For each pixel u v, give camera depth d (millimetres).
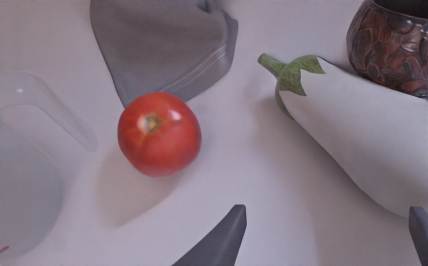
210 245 122
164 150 327
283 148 370
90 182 387
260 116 383
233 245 131
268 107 385
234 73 401
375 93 308
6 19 466
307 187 356
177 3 384
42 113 419
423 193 274
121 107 407
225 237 127
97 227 372
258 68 399
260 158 370
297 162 364
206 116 391
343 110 311
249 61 403
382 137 287
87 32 443
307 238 342
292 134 373
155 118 339
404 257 327
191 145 338
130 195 377
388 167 283
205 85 398
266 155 370
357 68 334
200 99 398
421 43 298
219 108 392
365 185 304
